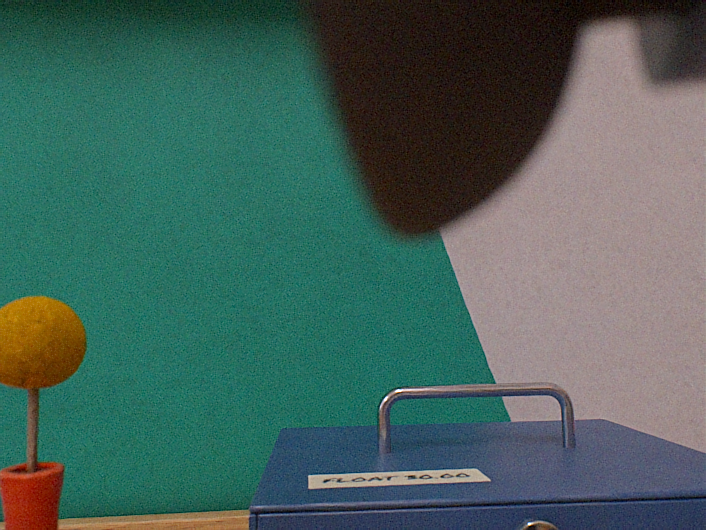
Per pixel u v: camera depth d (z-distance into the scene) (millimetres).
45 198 437
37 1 452
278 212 452
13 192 436
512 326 460
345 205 457
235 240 447
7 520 153
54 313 164
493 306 460
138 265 439
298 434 344
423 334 453
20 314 160
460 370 452
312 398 440
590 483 228
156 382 431
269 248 449
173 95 454
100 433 424
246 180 452
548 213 472
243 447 432
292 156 458
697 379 469
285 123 460
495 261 464
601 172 480
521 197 471
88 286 434
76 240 436
